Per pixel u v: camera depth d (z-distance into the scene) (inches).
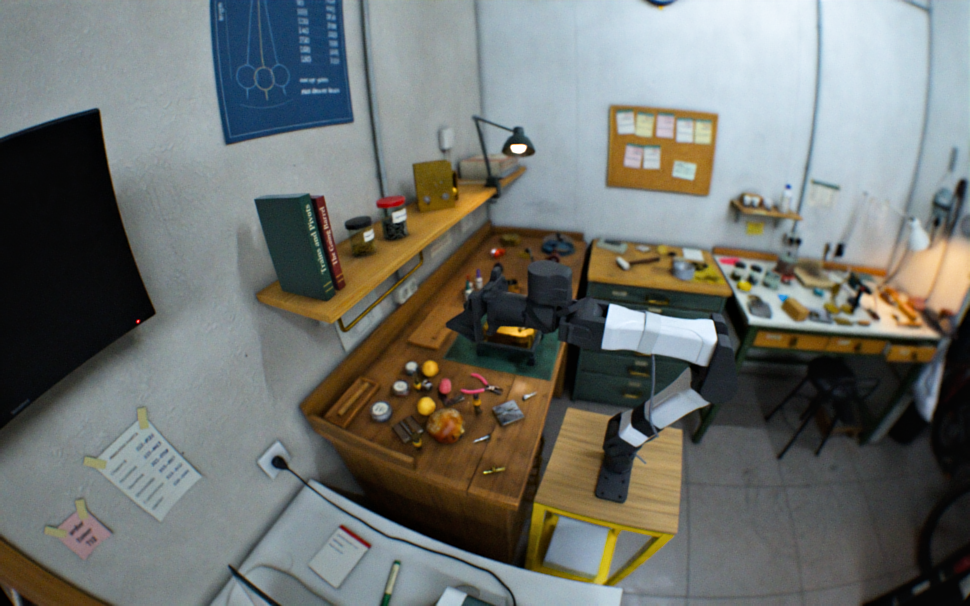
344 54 30.98
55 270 7.86
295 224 21.47
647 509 21.52
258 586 18.60
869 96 36.63
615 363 66.56
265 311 26.81
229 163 21.61
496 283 22.63
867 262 49.96
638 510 21.61
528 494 42.40
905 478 29.63
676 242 68.51
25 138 4.94
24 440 6.02
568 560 35.68
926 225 34.12
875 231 46.50
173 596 12.28
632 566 24.40
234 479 22.18
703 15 45.88
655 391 66.21
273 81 23.71
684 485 51.04
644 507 21.74
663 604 31.65
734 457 53.57
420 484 30.35
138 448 14.11
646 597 33.51
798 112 46.18
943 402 29.57
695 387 18.14
